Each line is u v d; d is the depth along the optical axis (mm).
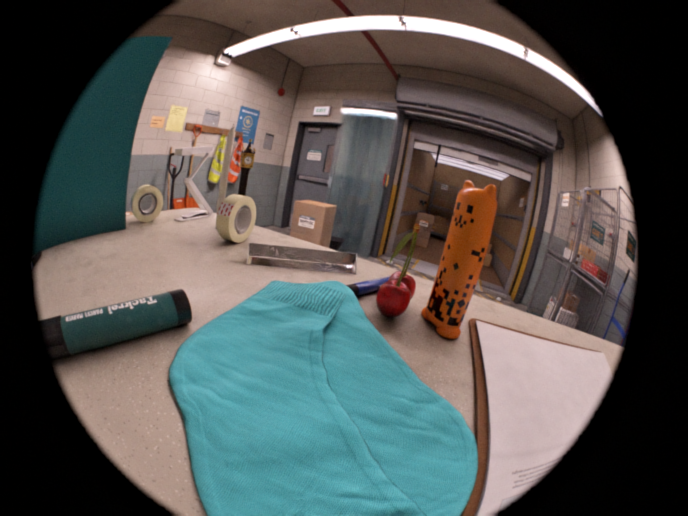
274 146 4345
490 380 114
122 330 87
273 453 63
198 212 378
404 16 1313
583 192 1331
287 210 4986
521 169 3204
